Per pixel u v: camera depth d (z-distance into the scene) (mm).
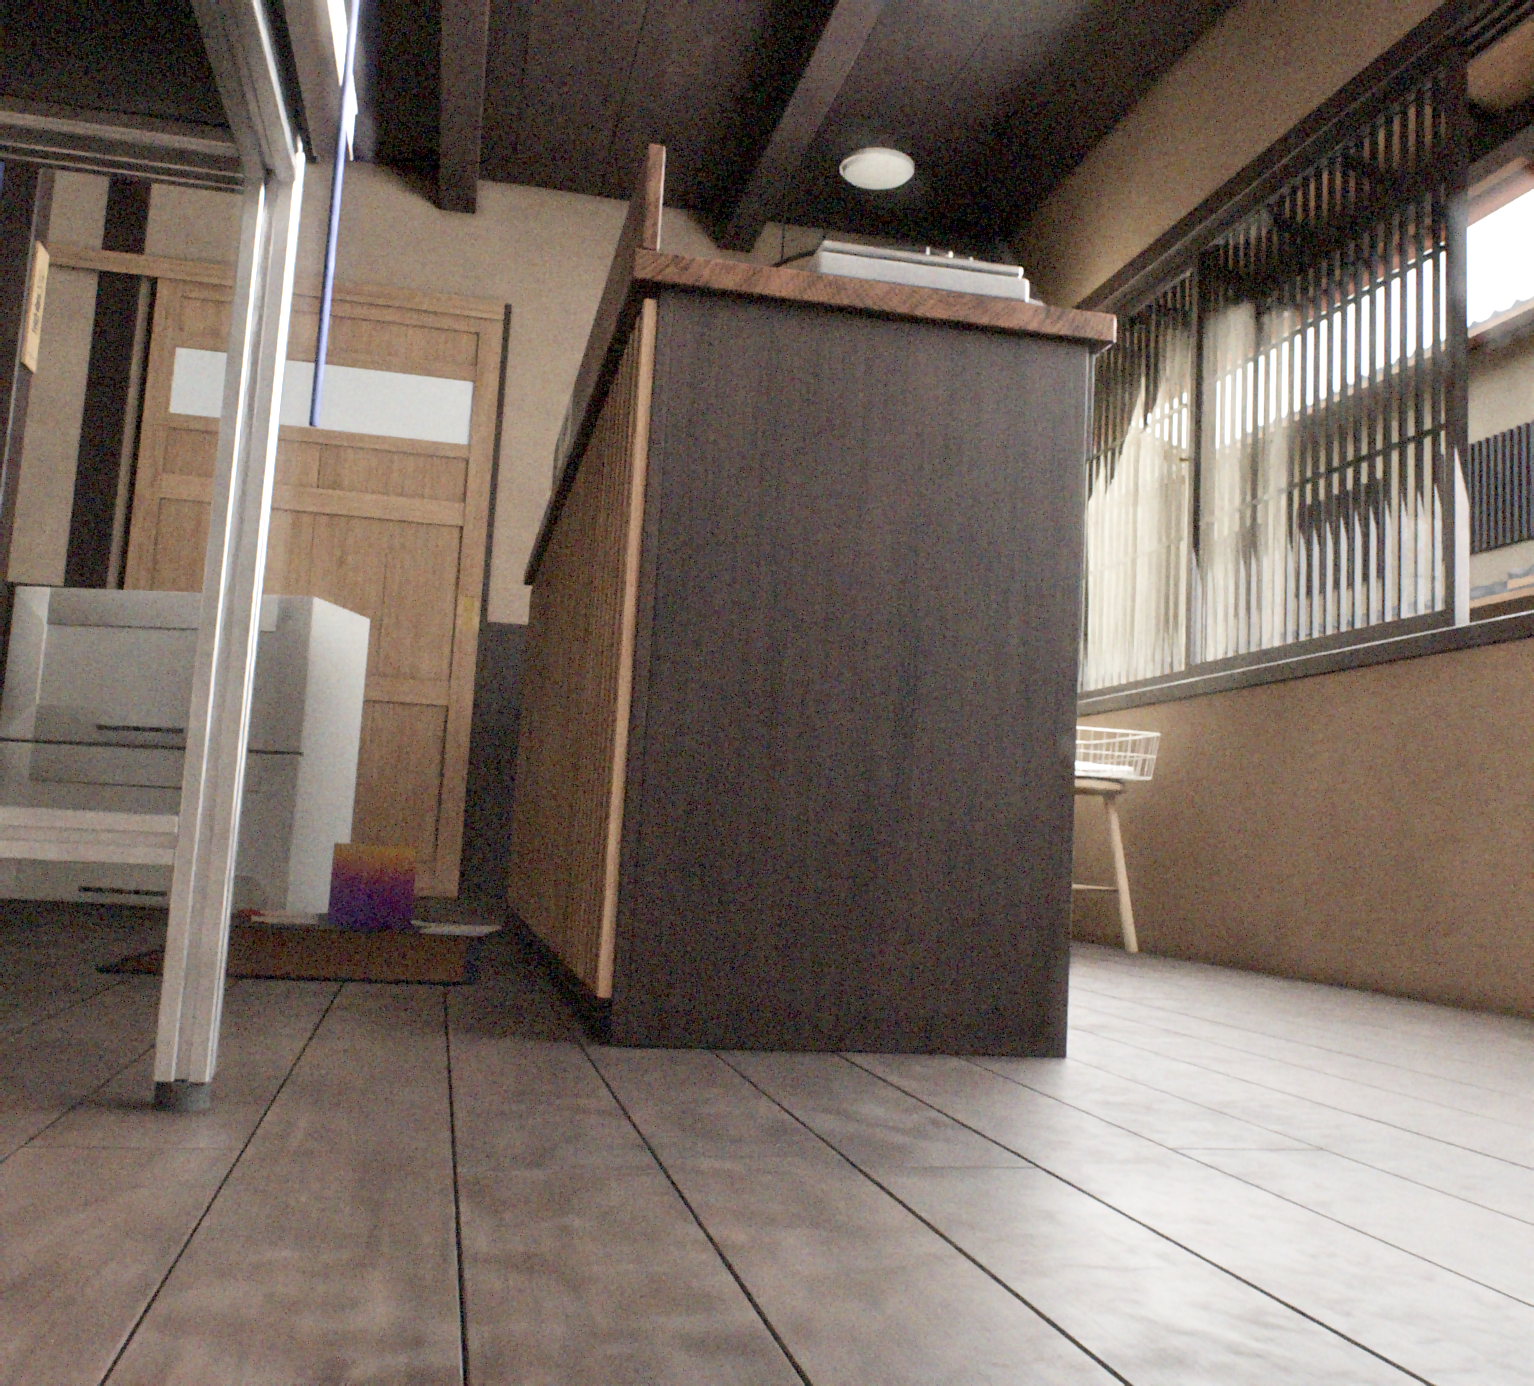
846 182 4985
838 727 1676
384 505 4886
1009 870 1702
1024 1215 927
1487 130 4364
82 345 4766
